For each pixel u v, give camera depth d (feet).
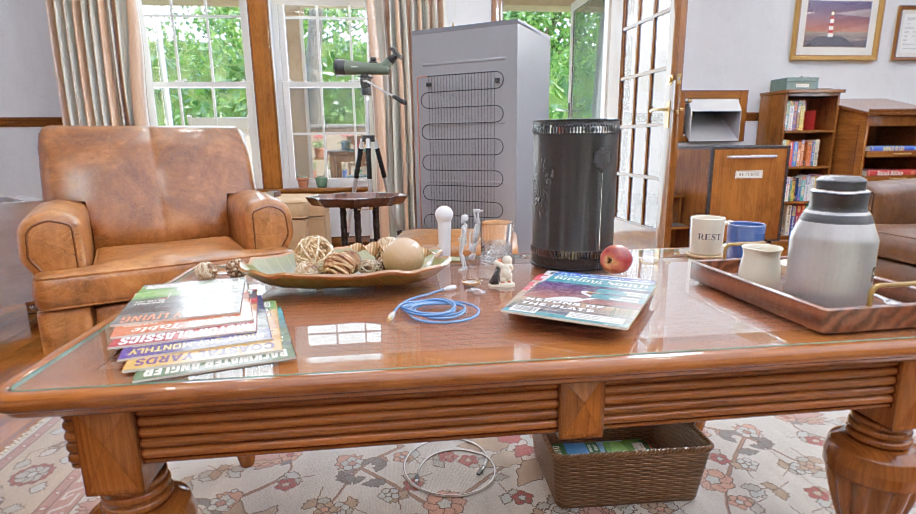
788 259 3.138
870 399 2.915
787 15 13.448
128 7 11.258
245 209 6.821
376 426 2.601
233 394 2.281
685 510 4.012
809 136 13.934
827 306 2.949
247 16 12.212
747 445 4.853
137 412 2.445
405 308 3.165
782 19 13.454
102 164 7.295
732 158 12.239
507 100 7.946
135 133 7.749
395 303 3.512
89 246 6.480
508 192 8.224
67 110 11.613
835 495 3.281
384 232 12.798
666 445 4.628
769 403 2.862
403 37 12.149
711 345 2.700
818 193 2.964
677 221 13.450
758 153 12.288
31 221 5.693
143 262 5.989
